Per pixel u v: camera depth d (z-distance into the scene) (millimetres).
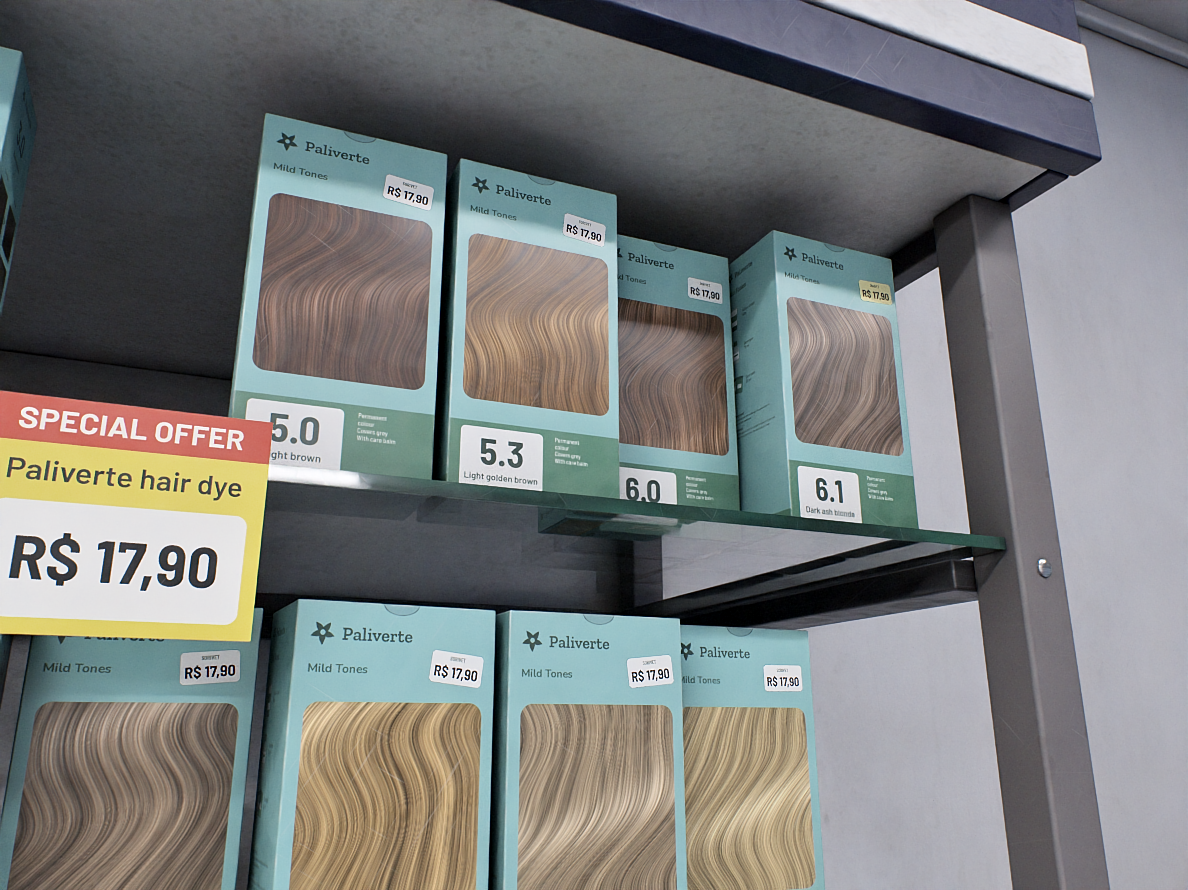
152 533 309
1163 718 1119
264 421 362
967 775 985
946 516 1069
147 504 310
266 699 375
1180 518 1228
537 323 421
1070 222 1302
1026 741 437
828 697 943
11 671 666
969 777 985
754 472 479
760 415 480
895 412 491
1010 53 471
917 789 955
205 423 323
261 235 381
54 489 300
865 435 479
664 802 385
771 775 432
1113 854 1034
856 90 429
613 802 376
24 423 301
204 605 311
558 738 374
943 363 1132
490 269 419
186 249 571
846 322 494
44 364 728
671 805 386
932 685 998
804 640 458
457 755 359
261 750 370
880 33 438
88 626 296
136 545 306
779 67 414
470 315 409
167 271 598
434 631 367
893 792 943
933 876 936
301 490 369
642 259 496
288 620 357
